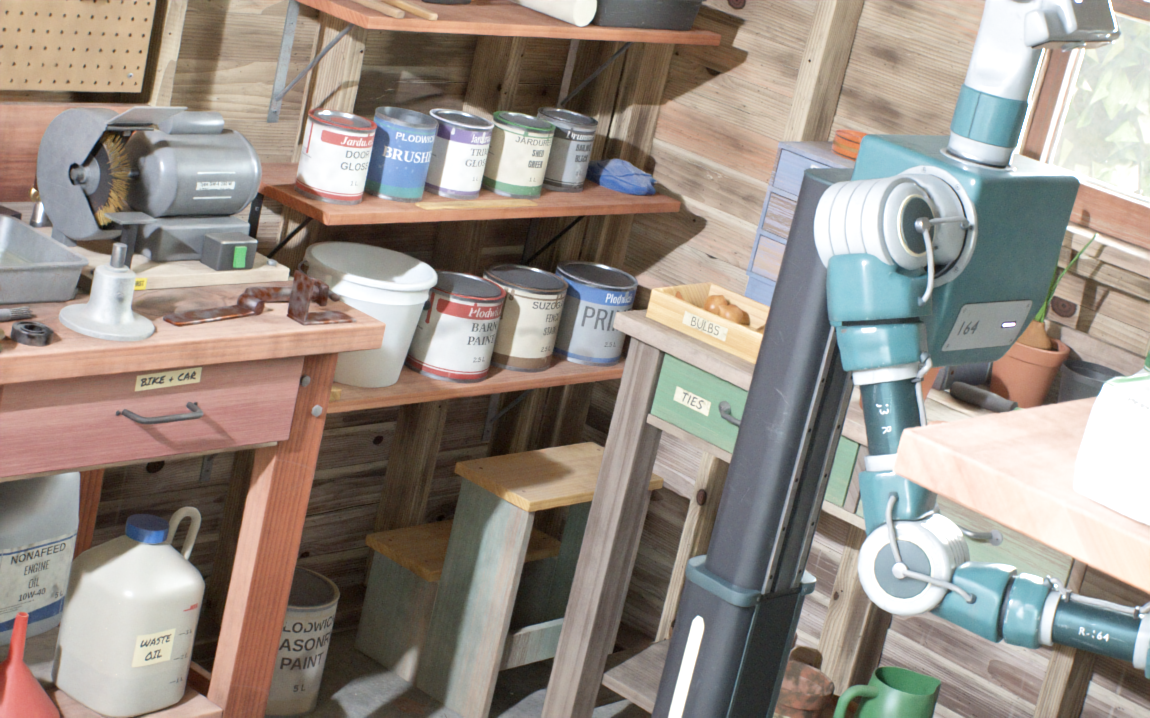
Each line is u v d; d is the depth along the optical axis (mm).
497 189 4149
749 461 2662
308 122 3814
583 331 4427
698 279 4628
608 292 4409
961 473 970
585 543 4048
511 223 4661
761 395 2645
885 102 4315
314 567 4587
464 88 4423
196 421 3259
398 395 4029
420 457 4568
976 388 3857
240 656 3526
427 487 4605
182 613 3440
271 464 3436
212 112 3437
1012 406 3813
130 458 3192
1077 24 2372
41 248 3245
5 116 3531
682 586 4589
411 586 4400
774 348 2628
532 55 4533
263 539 3473
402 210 3881
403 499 4607
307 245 4138
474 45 4402
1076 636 2316
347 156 3799
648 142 4665
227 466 4312
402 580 4414
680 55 4621
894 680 3901
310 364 3415
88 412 3108
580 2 4026
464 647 4320
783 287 2615
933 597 2347
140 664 3410
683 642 2729
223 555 4345
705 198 4604
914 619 4354
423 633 4388
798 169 4054
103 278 3088
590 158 4620
